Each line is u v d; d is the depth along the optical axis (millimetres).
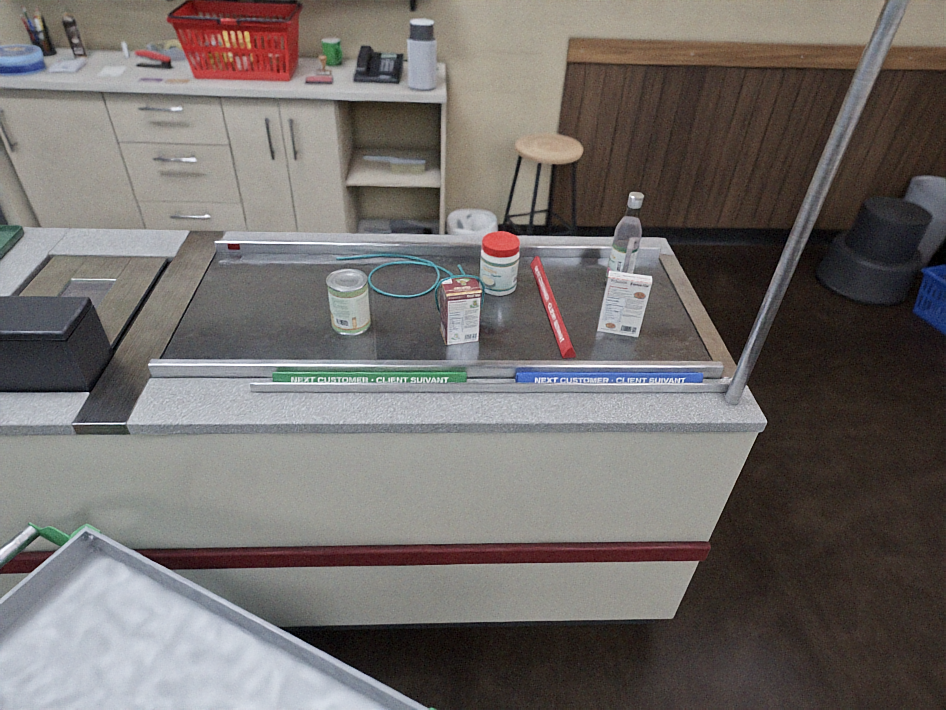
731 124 3141
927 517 2160
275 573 1515
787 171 3310
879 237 3011
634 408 1254
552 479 1341
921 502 2208
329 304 1386
